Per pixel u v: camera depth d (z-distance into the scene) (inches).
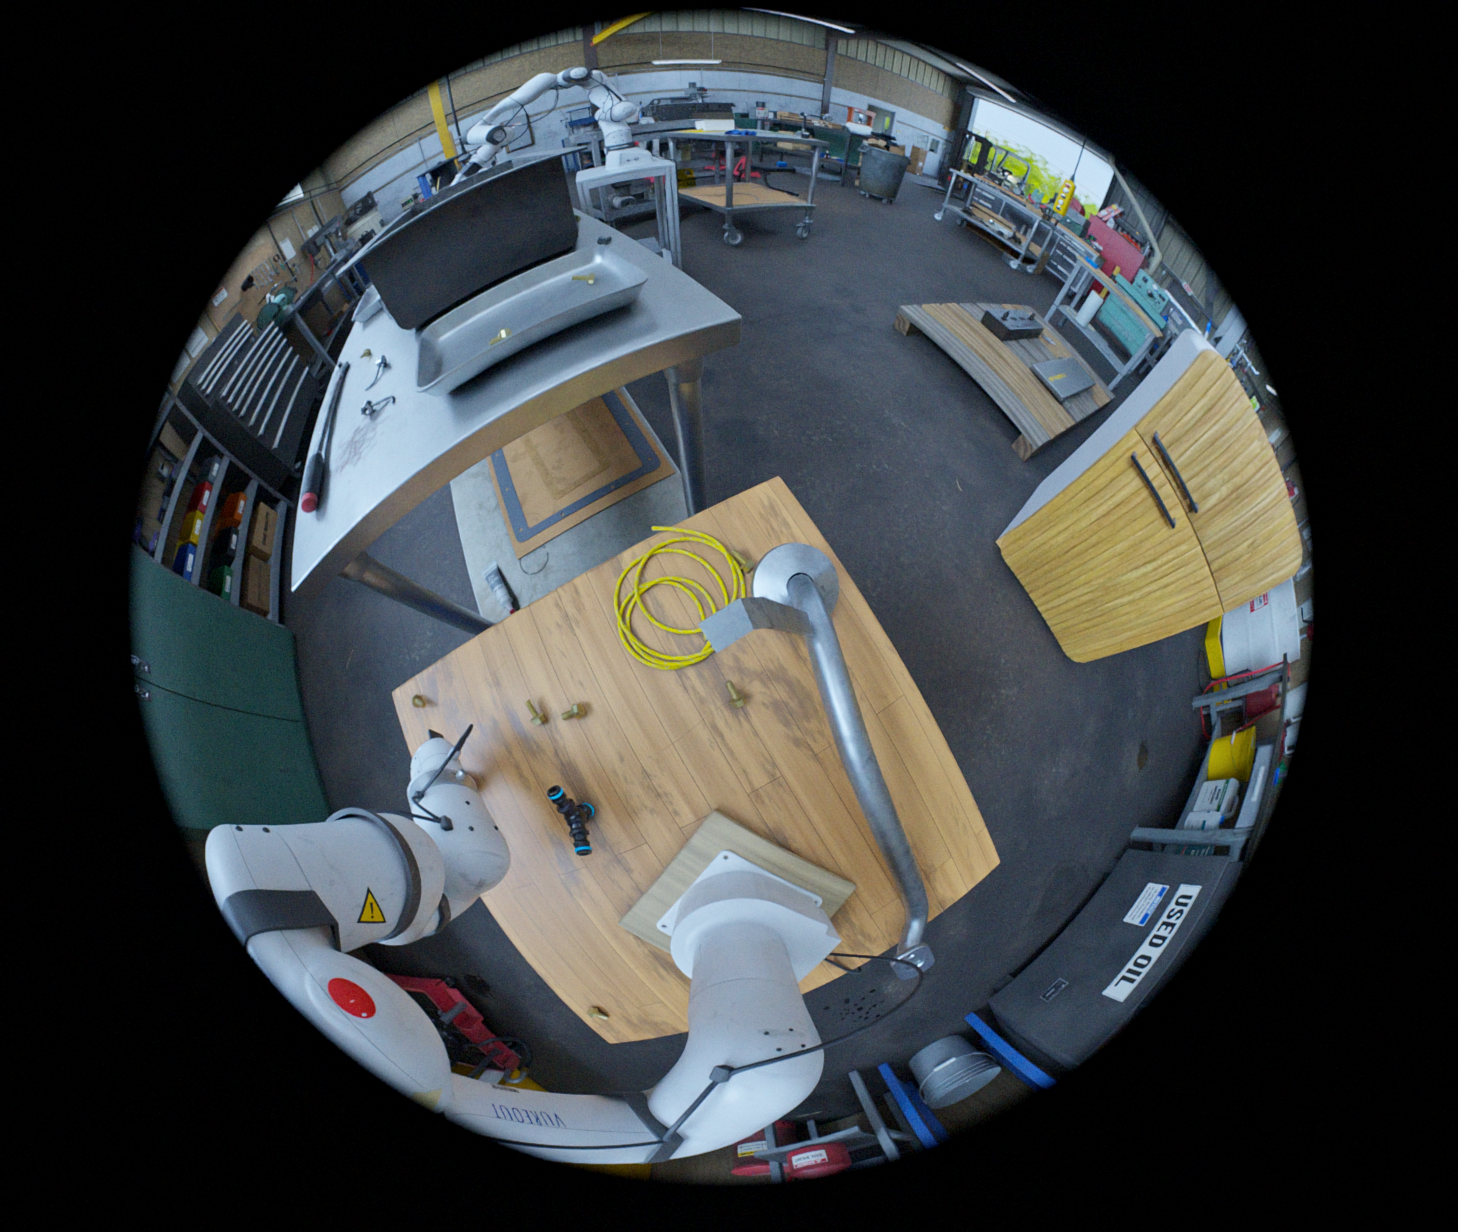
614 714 15.71
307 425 57.49
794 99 97.54
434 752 11.36
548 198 11.34
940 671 40.19
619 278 13.53
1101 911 21.00
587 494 34.10
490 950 28.71
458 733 15.19
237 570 27.43
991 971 26.11
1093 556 29.02
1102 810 32.66
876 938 12.37
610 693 15.96
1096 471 23.80
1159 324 43.95
